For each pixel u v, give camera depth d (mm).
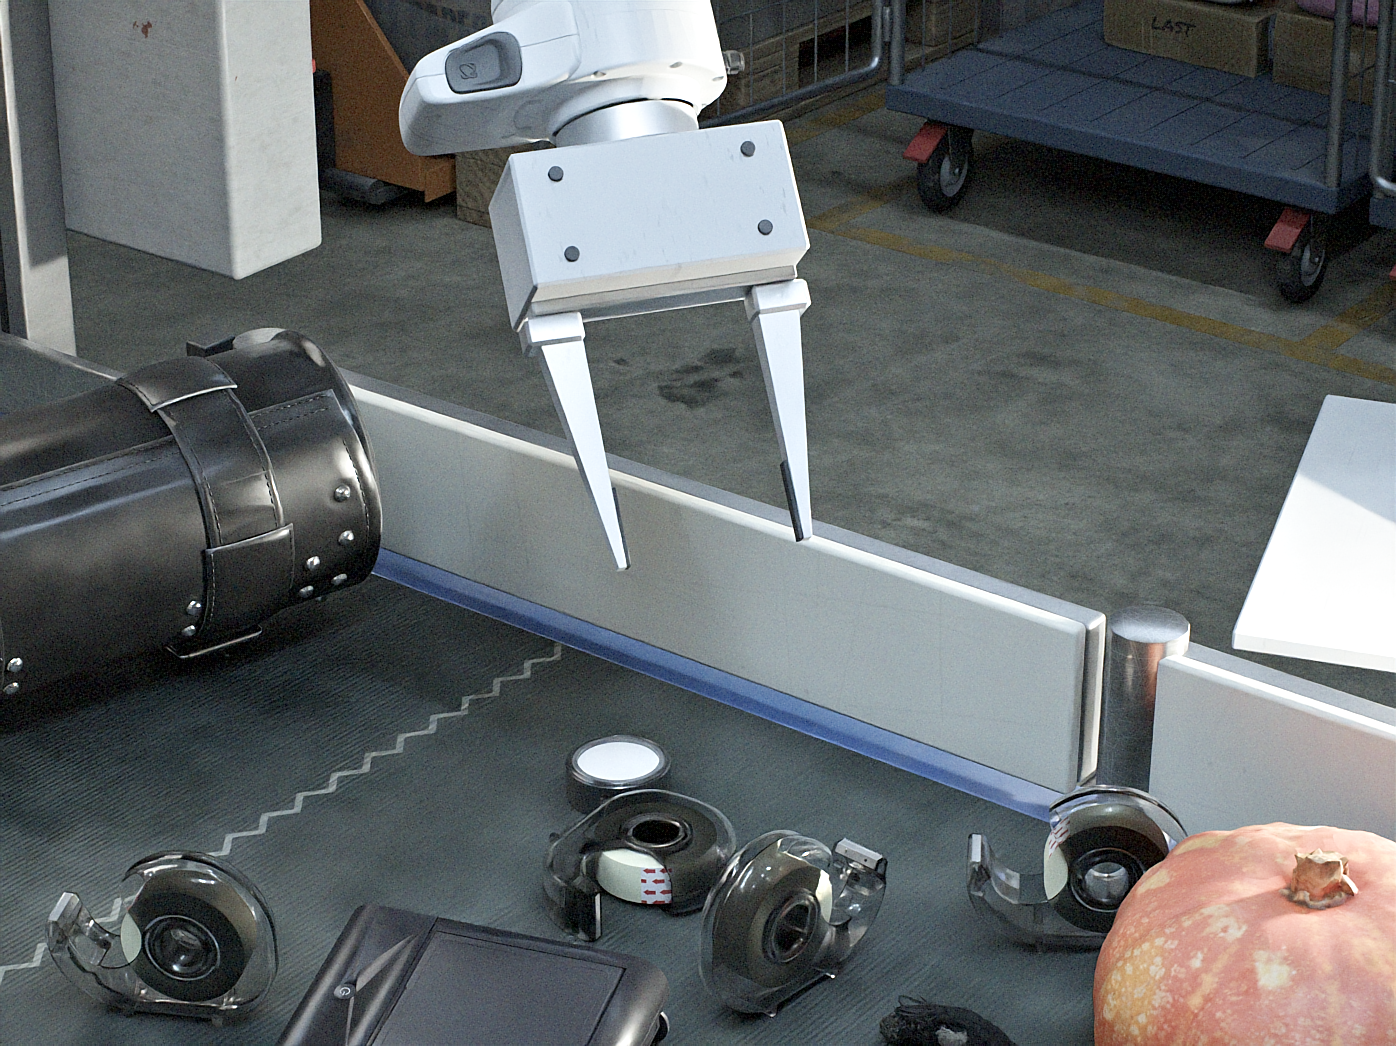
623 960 1274
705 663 1584
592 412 1221
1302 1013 1166
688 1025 1320
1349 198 4074
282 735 1544
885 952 1367
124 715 1563
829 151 4744
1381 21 3870
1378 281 4259
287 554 1552
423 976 1276
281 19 1780
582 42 1215
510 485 1625
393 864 1436
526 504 1622
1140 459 3736
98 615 1508
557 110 1236
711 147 1225
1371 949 1184
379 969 1281
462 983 1271
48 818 1474
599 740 1499
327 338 4101
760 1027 1318
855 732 1549
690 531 1556
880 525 3581
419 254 4371
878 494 3655
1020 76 4452
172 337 4114
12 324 1901
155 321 4166
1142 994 1204
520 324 1249
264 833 1461
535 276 1201
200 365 1567
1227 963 1188
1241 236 4414
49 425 1521
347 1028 1256
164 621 1539
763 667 1559
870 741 1541
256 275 4310
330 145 4492
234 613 1558
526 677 1595
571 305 1223
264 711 1566
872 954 1366
